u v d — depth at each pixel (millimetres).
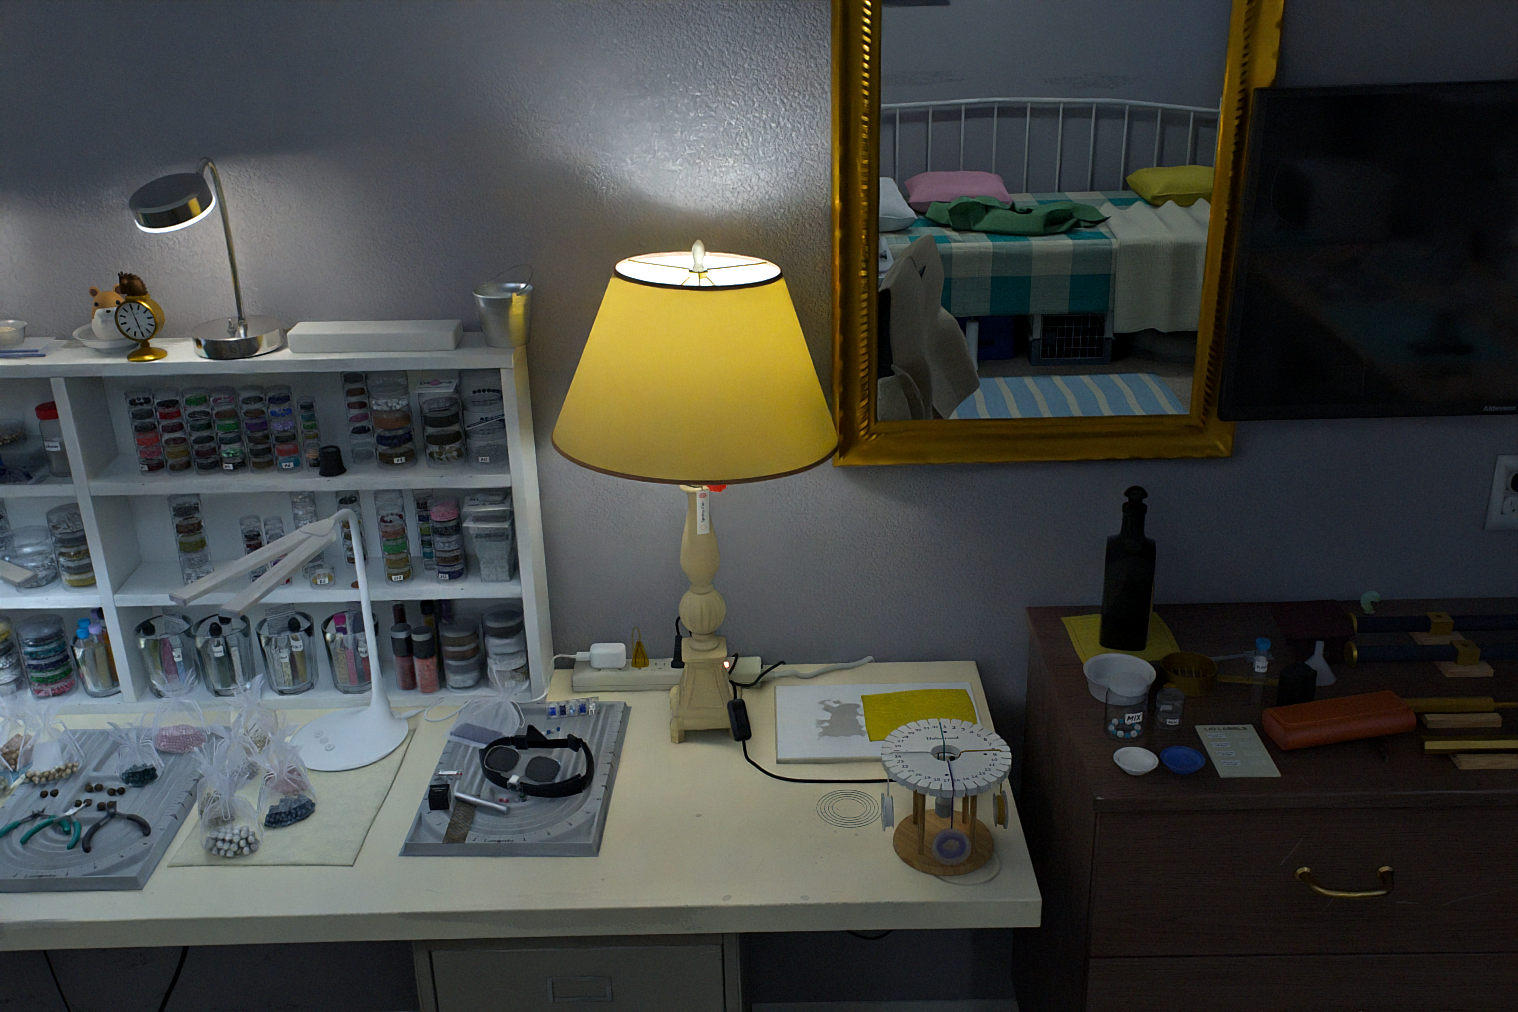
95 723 2065
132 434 2030
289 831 1816
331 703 2080
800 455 1743
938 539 2117
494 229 1936
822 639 2182
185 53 1847
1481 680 1931
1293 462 2070
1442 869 1764
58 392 1894
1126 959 1818
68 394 1899
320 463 1947
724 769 1921
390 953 2413
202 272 1958
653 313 1698
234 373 1884
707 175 1908
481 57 1849
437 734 2015
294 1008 2458
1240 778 1738
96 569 1995
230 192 1916
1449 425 2049
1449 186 1848
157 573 2071
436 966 1732
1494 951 1819
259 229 1935
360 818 1836
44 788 1896
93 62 1851
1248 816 1733
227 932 1684
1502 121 1816
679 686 2024
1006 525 2108
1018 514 2101
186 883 1733
